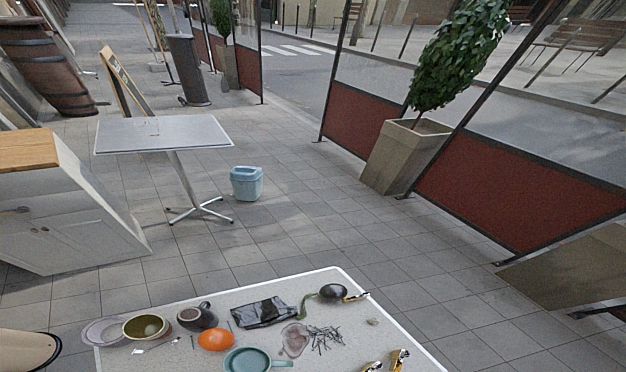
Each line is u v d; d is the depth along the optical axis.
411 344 0.499
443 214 1.940
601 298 1.135
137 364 0.463
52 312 1.299
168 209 1.901
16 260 1.262
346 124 2.307
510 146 1.294
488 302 1.393
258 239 1.707
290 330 0.514
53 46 2.584
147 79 4.544
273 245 1.670
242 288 0.596
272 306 0.524
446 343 1.225
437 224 1.855
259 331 0.512
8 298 1.351
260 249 1.642
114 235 1.315
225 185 2.164
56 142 1.048
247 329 0.505
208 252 1.614
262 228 1.786
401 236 1.756
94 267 1.510
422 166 1.837
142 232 1.700
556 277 1.254
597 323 1.317
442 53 1.245
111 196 1.454
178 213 1.885
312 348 0.490
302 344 0.494
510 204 1.422
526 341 1.240
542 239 1.362
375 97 1.885
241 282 1.455
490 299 1.407
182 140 1.138
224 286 1.433
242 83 3.979
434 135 1.556
